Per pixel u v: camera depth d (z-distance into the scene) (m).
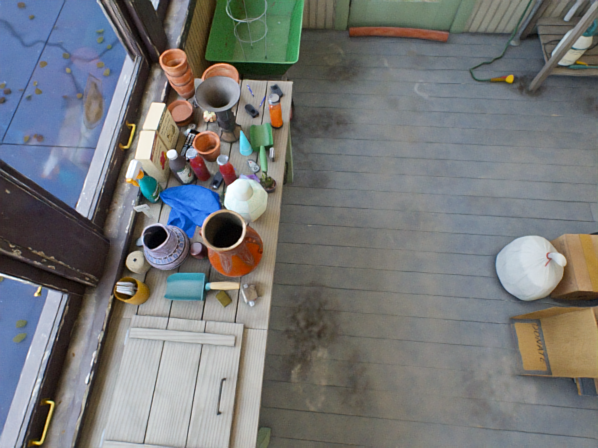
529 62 2.750
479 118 2.578
